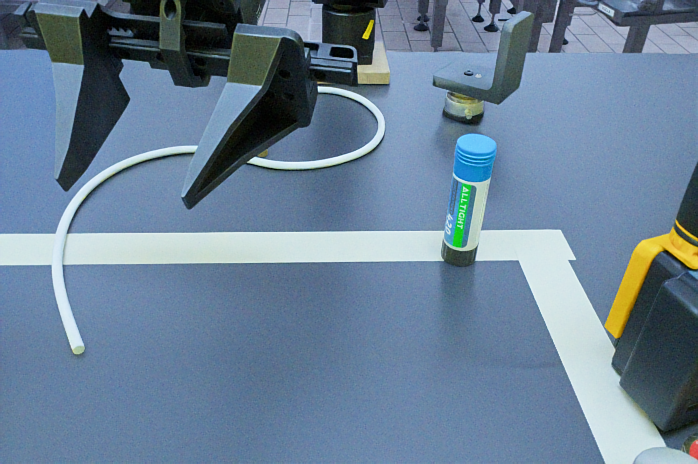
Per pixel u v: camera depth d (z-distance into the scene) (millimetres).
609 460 318
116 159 553
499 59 561
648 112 649
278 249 453
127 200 502
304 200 506
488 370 365
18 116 617
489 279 431
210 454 317
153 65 319
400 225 480
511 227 481
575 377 362
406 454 319
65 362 365
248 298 411
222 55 296
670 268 310
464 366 367
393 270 437
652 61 766
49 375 357
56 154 266
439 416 339
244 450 320
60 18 276
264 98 301
